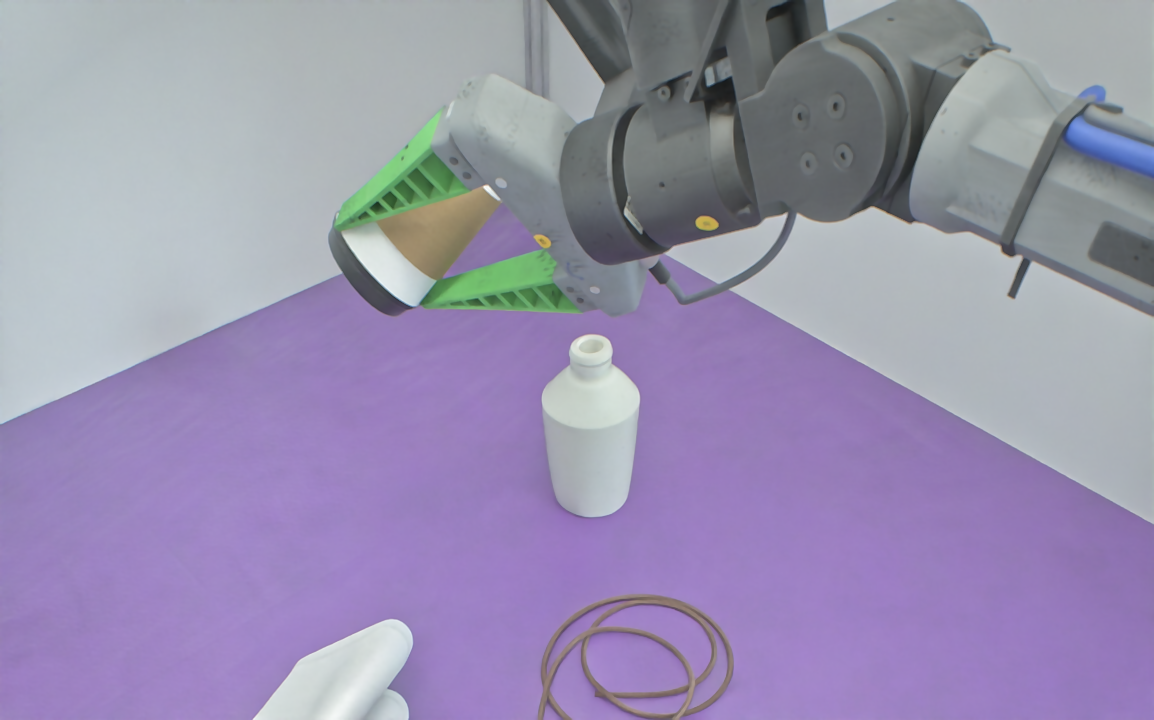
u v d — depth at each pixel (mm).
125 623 797
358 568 834
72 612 804
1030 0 713
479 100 424
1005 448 927
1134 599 814
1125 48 686
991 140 315
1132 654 779
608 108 461
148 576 828
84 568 833
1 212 836
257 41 892
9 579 825
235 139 933
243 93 912
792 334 1036
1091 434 863
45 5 769
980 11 742
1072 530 862
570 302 545
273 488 893
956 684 761
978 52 328
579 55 1059
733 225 418
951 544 852
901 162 337
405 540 853
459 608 807
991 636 790
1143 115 701
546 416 798
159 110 872
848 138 337
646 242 447
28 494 887
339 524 865
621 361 1007
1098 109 296
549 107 435
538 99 434
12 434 937
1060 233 314
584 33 444
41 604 809
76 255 898
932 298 905
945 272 881
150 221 925
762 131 360
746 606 809
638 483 897
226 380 987
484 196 532
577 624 797
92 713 744
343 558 841
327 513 873
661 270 502
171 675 765
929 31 331
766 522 868
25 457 917
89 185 870
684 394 975
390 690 685
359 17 942
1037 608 808
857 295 965
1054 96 320
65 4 777
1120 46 688
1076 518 871
